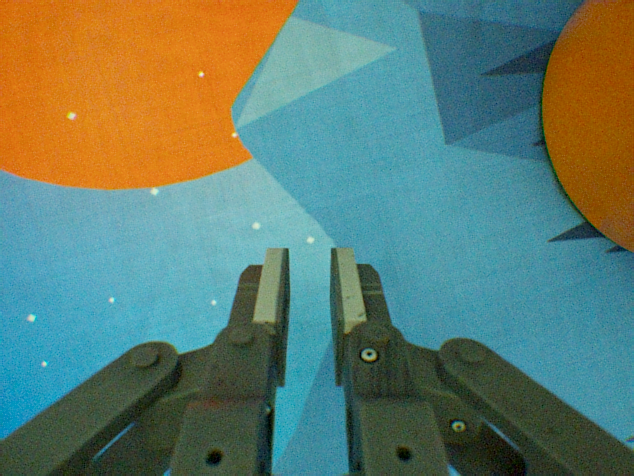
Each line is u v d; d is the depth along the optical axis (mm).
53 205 232
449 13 250
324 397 241
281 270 114
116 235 234
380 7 247
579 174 224
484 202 250
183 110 238
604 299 254
